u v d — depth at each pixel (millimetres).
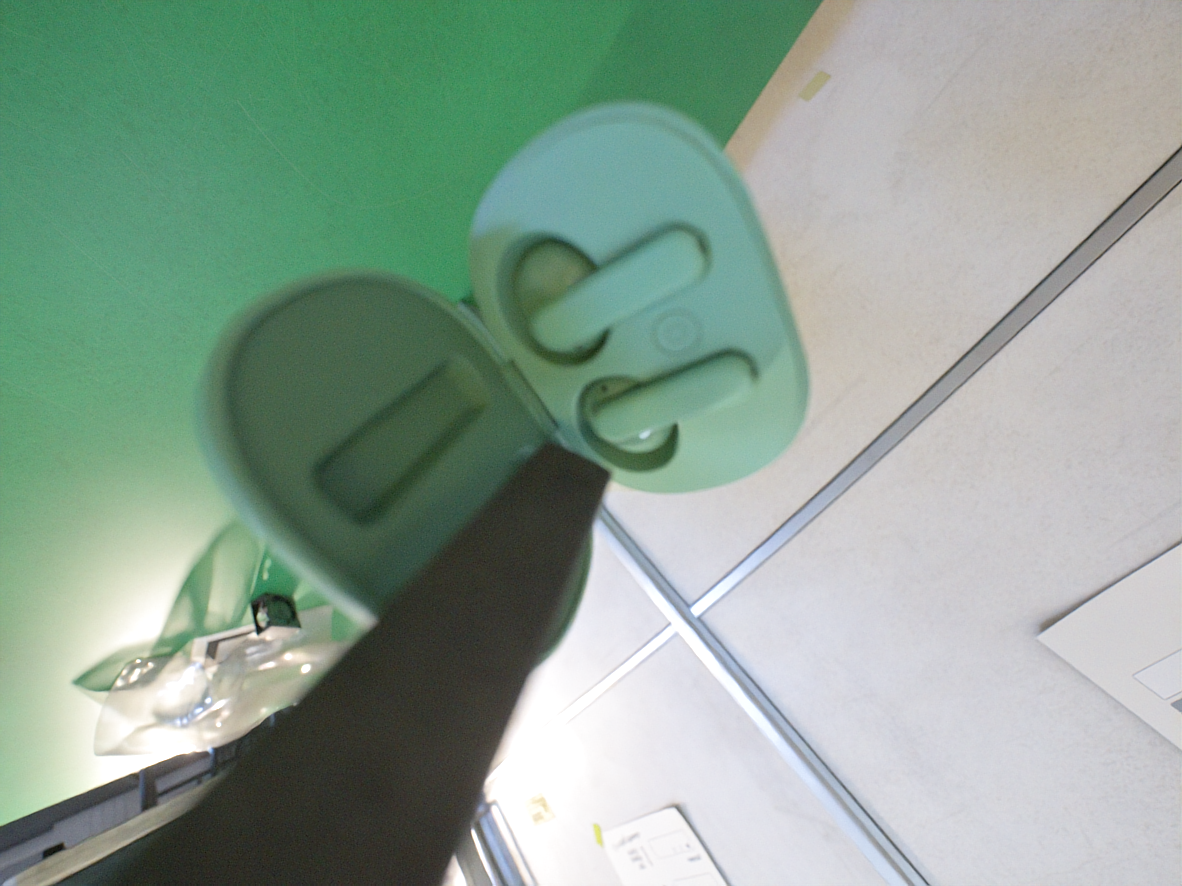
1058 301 281
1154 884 241
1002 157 300
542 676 700
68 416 209
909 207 341
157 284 196
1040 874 278
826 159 385
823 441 389
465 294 318
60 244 165
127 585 305
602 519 562
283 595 439
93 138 151
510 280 58
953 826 313
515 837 748
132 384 219
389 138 215
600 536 618
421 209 252
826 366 388
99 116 148
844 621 374
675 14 256
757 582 429
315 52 174
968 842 306
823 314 389
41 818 1550
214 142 174
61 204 157
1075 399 275
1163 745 243
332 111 192
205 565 341
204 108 165
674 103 305
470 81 218
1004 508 301
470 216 275
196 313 216
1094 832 261
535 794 710
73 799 1599
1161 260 247
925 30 330
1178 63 239
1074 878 266
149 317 203
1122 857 251
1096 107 265
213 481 292
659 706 546
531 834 717
